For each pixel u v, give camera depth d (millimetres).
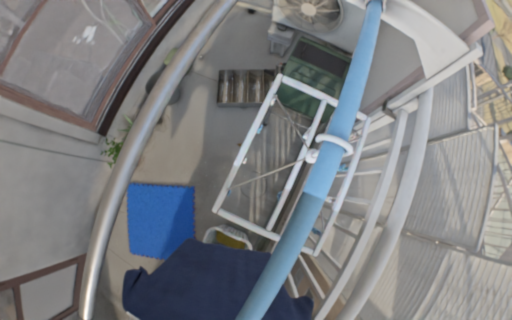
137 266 1411
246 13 1754
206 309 424
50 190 854
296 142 1562
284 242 218
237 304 474
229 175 458
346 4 926
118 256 1418
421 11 242
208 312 413
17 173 582
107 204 220
